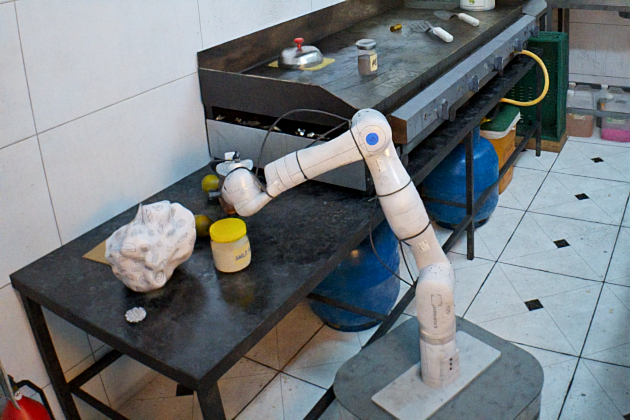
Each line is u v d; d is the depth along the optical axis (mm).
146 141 1839
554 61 3631
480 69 2435
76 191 1605
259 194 1347
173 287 1394
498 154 3018
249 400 1780
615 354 1924
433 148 2170
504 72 3009
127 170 1772
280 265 1493
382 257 2069
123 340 1197
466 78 2298
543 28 3667
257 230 1658
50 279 1394
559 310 2180
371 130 1347
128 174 1775
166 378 1856
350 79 2081
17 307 1412
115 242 1329
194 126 2027
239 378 1877
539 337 2043
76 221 1602
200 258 1520
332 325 2152
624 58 4011
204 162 2074
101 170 1684
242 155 2013
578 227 2740
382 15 3094
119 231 1339
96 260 1487
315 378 1885
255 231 1653
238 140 2007
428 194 2775
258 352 2006
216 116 2059
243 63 2220
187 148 1999
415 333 1689
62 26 1557
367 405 1422
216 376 1142
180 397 1775
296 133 1905
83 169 1627
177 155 1959
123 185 1758
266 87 1900
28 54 1466
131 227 1332
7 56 1411
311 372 1913
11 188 1419
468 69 2332
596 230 2704
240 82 1945
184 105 1982
